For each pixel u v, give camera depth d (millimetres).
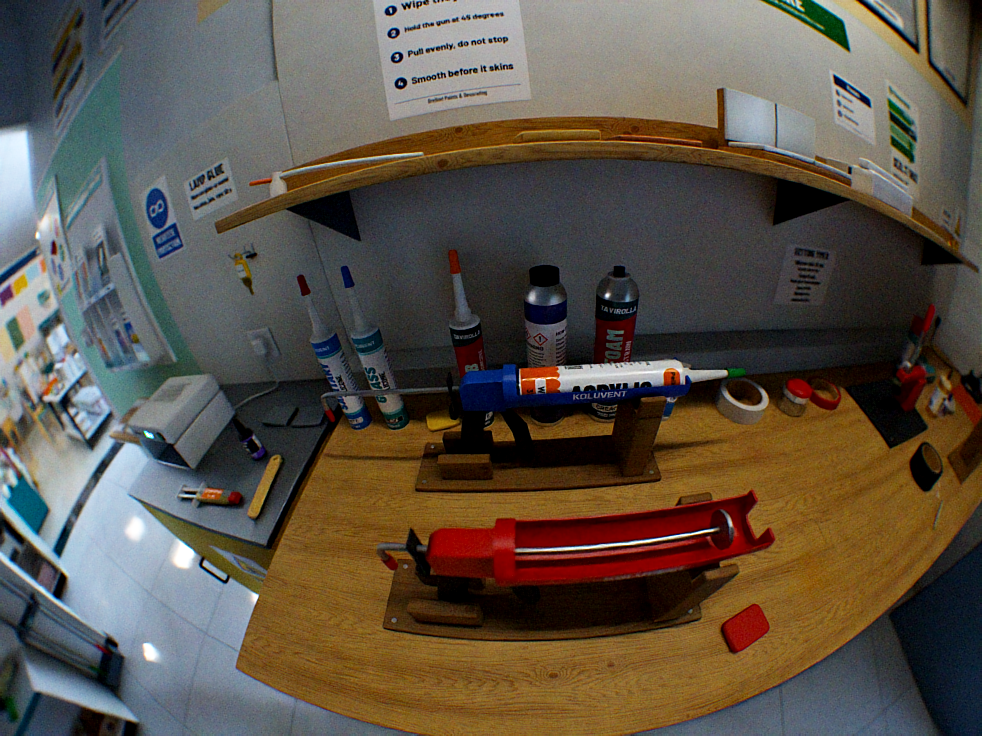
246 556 519
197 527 476
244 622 943
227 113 409
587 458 505
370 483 522
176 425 518
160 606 874
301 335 726
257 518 465
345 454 582
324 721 648
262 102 409
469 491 490
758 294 588
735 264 557
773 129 294
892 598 144
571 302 644
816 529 315
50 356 3395
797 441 454
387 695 253
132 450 1887
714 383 620
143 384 934
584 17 326
